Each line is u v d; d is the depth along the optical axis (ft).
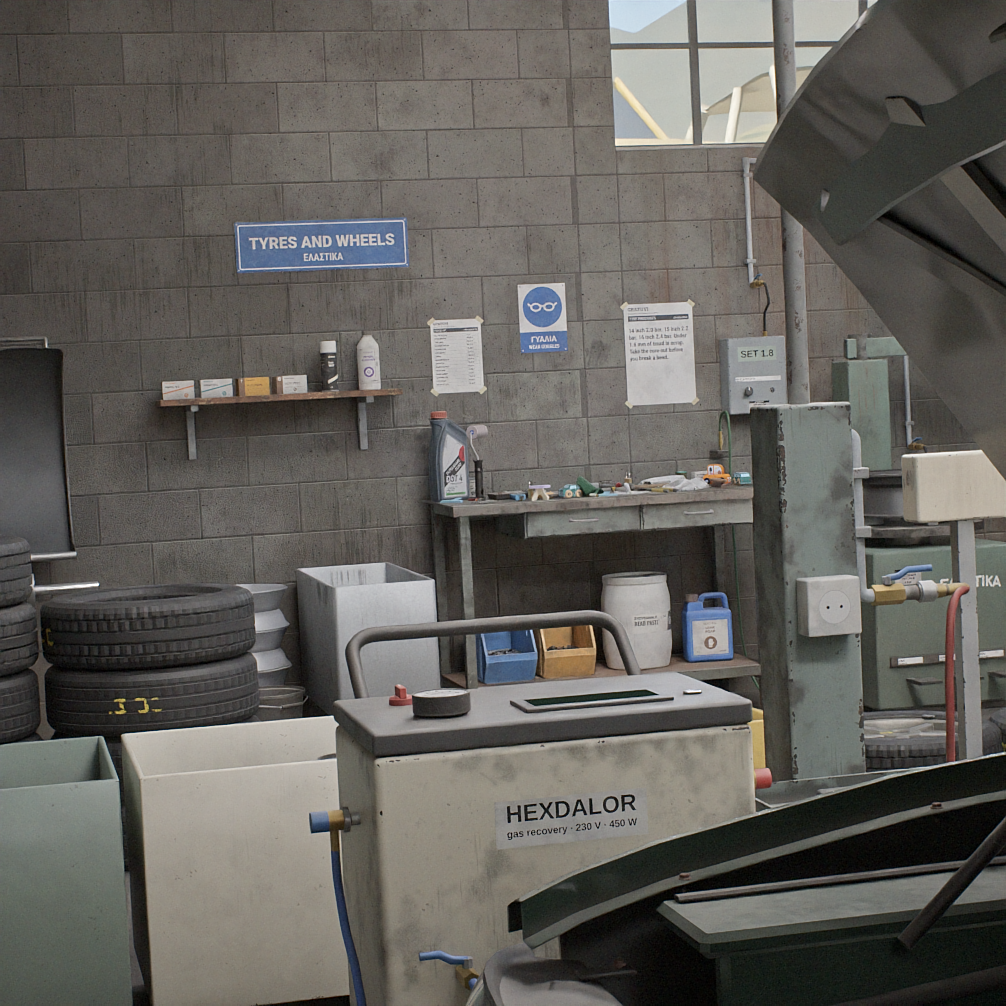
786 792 10.360
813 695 10.388
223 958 14.340
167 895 14.232
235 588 20.807
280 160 27.693
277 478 27.859
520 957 7.271
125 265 27.275
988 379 7.053
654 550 29.147
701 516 27.330
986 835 7.925
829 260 29.580
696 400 29.190
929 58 5.579
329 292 27.921
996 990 6.940
